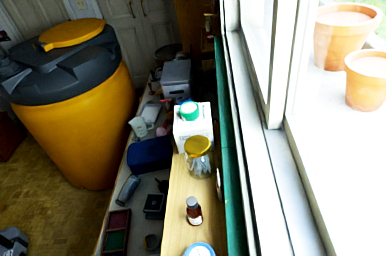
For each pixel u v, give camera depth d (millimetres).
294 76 445
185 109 668
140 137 1504
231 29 952
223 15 934
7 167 2777
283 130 524
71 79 1681
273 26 402
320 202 357
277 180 438
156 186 1226
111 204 1186
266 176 455
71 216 2199
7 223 2239
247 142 522
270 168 466
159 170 1297
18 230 1993
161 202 1071
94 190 2374
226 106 712
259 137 527
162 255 508
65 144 1953
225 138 620
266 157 486
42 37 1947
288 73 455
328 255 332
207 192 601
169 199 602
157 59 2743
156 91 1849
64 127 1841
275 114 499
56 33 1971
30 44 2009
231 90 693
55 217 2214
